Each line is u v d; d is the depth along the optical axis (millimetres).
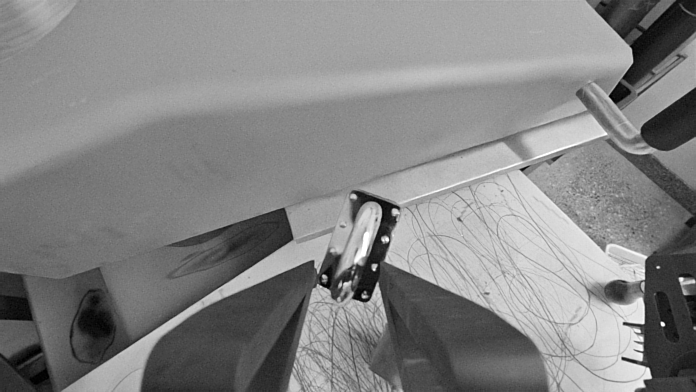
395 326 113
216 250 486
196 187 268
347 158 314
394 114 274
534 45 312
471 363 65
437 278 424
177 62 197
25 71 203
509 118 363
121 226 281
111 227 277
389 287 119
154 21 208
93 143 193
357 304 410
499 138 426
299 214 379
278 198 339
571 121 439
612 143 1653
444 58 266
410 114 283
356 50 244
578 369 383
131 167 219
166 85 190
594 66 335
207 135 217
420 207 464
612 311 410
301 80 220
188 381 64
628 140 325
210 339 69
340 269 100
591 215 1511
